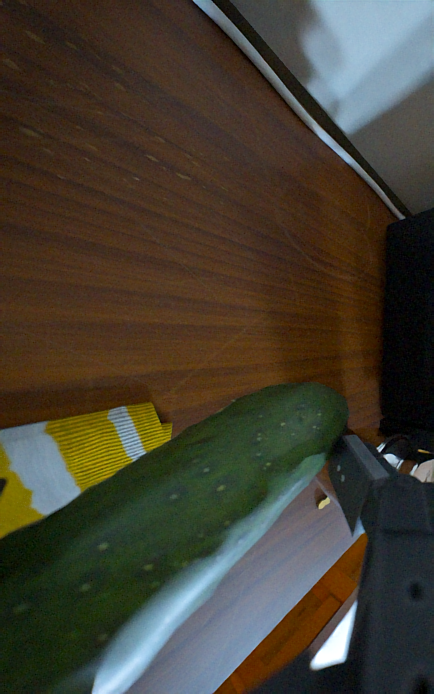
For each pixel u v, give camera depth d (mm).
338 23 122
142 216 90
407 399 201
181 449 54
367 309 215
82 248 79
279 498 57
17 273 69
